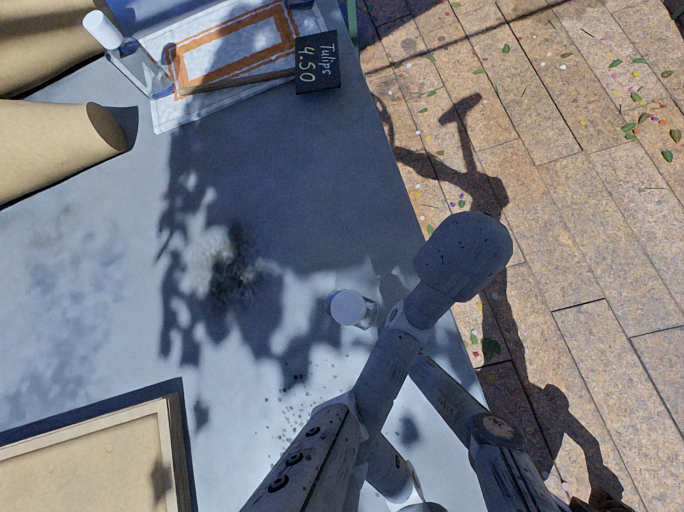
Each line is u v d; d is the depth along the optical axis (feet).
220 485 0.748
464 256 0.226
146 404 0.773
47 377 0.908
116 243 0.987
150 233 0.973
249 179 0.958
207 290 0.887
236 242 0.910
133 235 0.983
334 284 0.823
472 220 0.228
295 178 0.929
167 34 1.174
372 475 0.257
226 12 1.147
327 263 0.842
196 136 1.040
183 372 0.837
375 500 0.682
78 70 1.234
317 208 0.890
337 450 0.175
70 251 1.012
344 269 0.829
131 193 1.028
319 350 0.786
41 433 0.861
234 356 0.823
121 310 0.921
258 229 0.908
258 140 0.990
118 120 1.125
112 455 0.754
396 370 0.257
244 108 1.034
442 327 0.747
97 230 1.014
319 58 0.956
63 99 1.206
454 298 0.245
